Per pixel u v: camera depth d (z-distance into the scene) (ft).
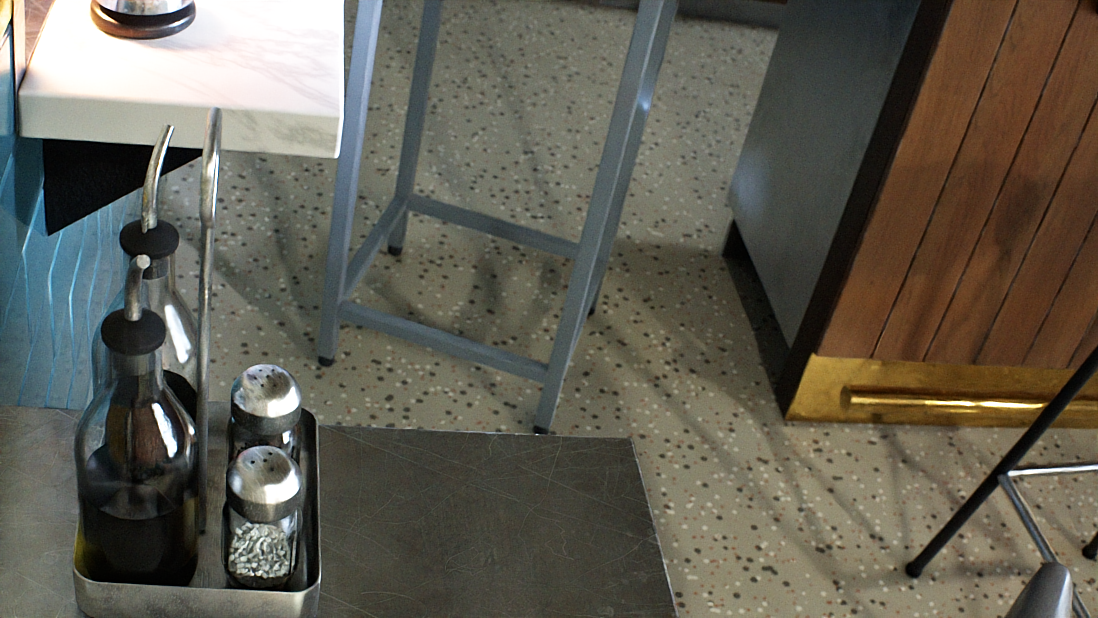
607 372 7.444
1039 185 6.505
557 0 11.371
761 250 7.908
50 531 2.139
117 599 1.976
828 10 7.103
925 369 7.299
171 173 8.170
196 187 8.101
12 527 2.126
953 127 6.196
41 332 3.510
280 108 2.980
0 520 2.131
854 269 6.688
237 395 2.132
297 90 3.056
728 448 7.123
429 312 7.563
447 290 7.760
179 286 7.304
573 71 10.326
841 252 6.804
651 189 9.120
